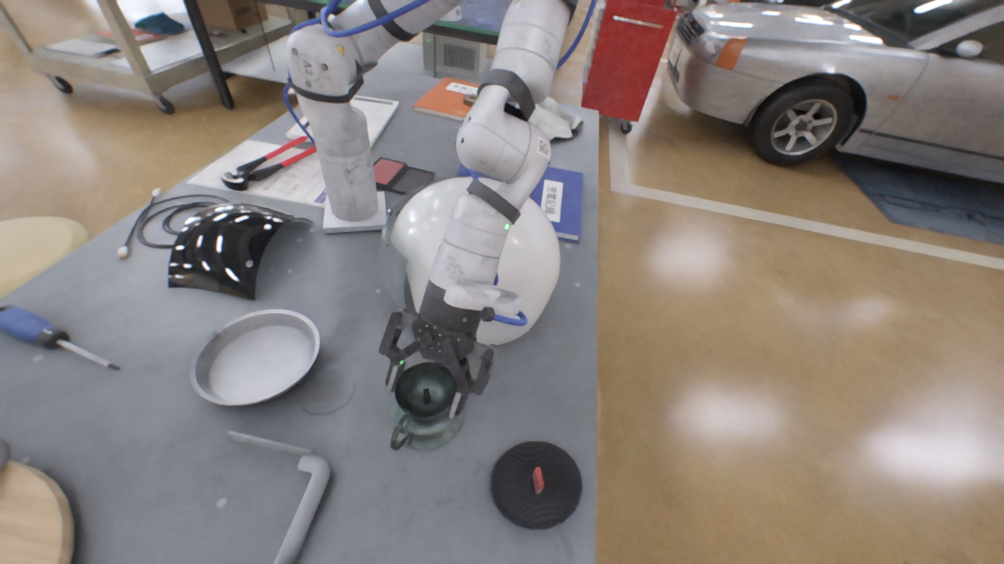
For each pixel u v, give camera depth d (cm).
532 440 51.1
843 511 124.0
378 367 57.7
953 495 132.8
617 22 258.5
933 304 207.8
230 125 240.3
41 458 44.0
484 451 51.2
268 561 40.4
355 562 41.3
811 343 174.9
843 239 242.8
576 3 41.2
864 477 133.1
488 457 50.7
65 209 171.3
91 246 66.5
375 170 92.5
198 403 50.6
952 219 283.3
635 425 135.3
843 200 281.5
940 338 189.1
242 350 55.3
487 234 42.4
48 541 37.5
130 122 227.6
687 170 281.7
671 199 248.8
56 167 190.4
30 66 225.7
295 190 85.1
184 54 248.7
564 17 41.7
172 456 45.9
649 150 297.2
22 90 236.5
